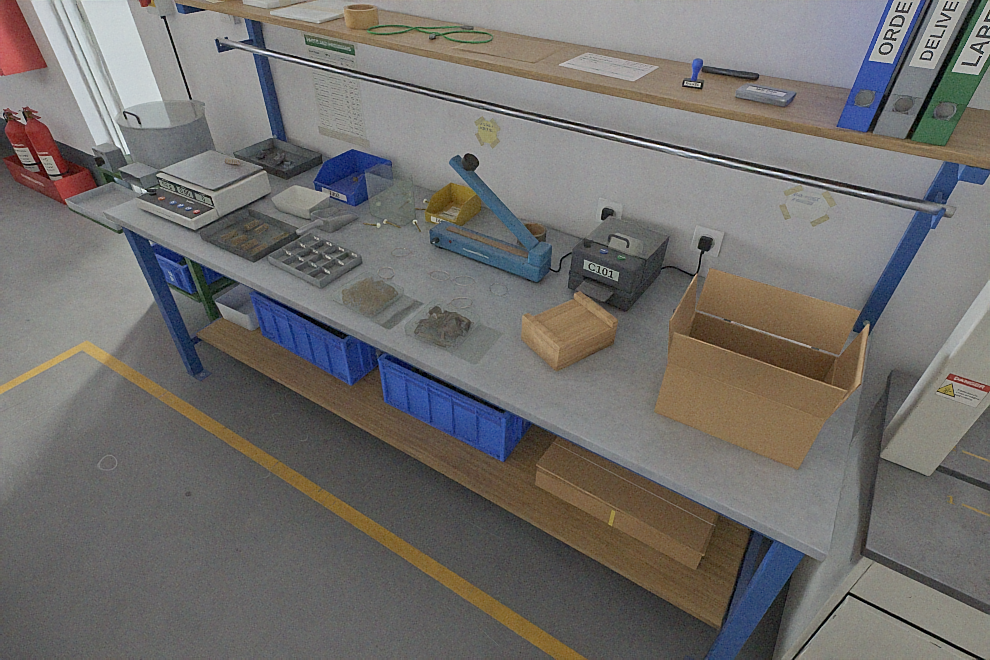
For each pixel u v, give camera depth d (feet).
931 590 3.797
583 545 5.767
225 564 6.245
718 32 4.761
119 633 5.702
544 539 6.525
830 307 4.177
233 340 8.055
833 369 4.168
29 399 8.033
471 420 6.452
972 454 4.466
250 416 7.853
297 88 7.763
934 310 5.018
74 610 5.867
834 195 4.947
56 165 12.172
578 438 4.330
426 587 6.081
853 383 3.645
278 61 7.683
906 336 5.256
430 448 6.662
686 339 3.864
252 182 6.864
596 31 5.274
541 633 5.749
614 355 5.012
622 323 5.356
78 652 5.571
